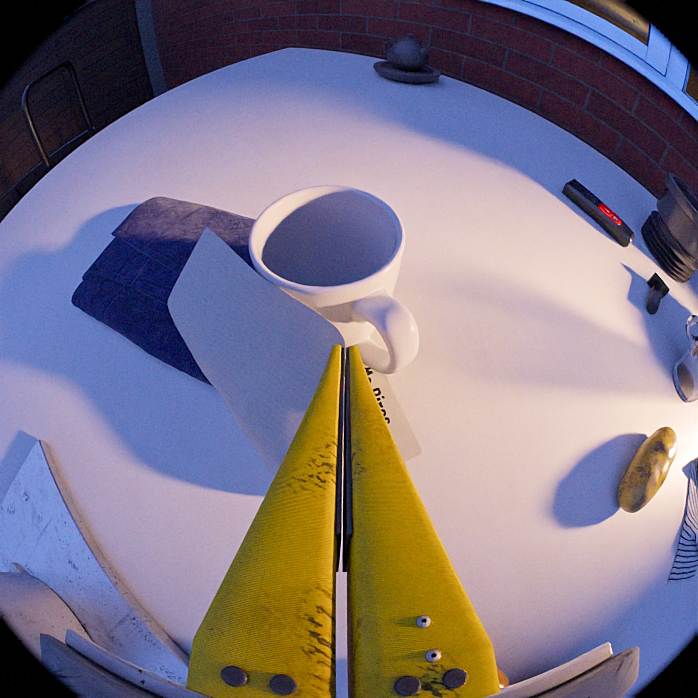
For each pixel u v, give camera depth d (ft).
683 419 0.734
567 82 1.477
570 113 1.689
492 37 1.558
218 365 0.619
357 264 0.785
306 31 2.488
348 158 1.219
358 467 0.267
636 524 0.601
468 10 1.428
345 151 1.246
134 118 1.718
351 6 1.934
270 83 1.764
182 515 0.635
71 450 0.672
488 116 1.556
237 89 1.745
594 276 0.985
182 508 0.643
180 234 0.885
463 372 0.810
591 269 1.000
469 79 2.070
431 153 1.264
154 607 0.513
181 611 0.521
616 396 0.781
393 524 0.216
